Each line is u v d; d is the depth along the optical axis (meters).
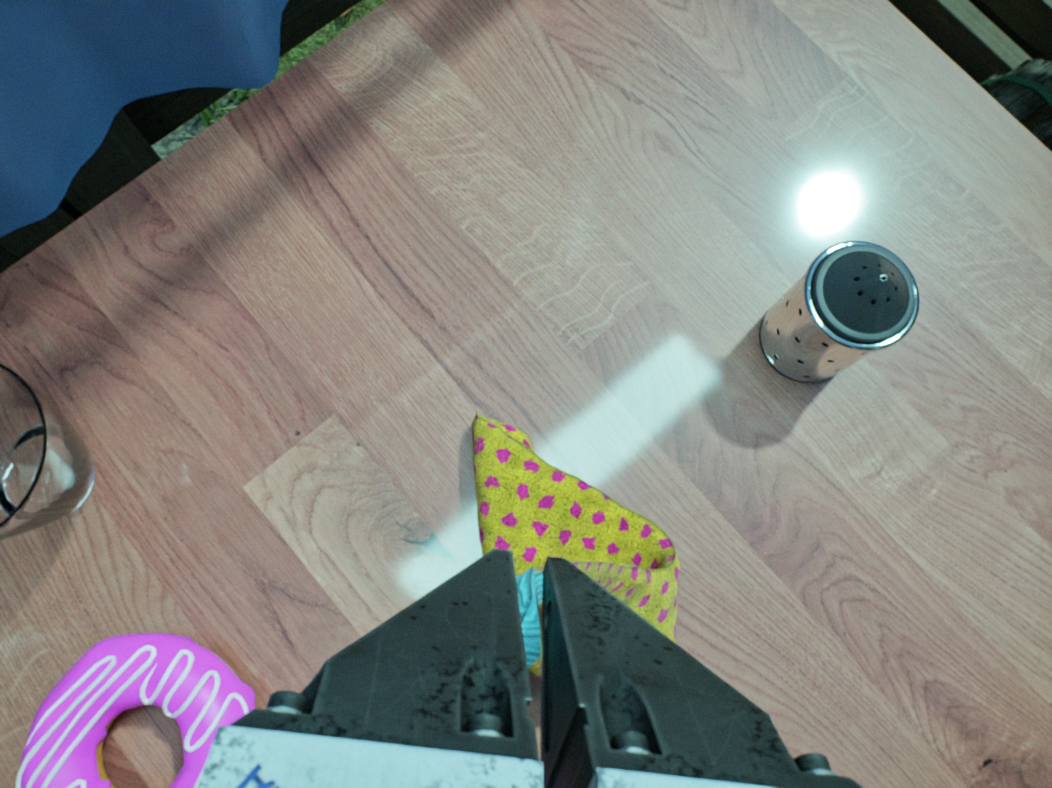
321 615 0.401
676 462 0.423
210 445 0.418
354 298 0.438
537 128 0.463
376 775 0.101
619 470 0.421
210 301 0.435
